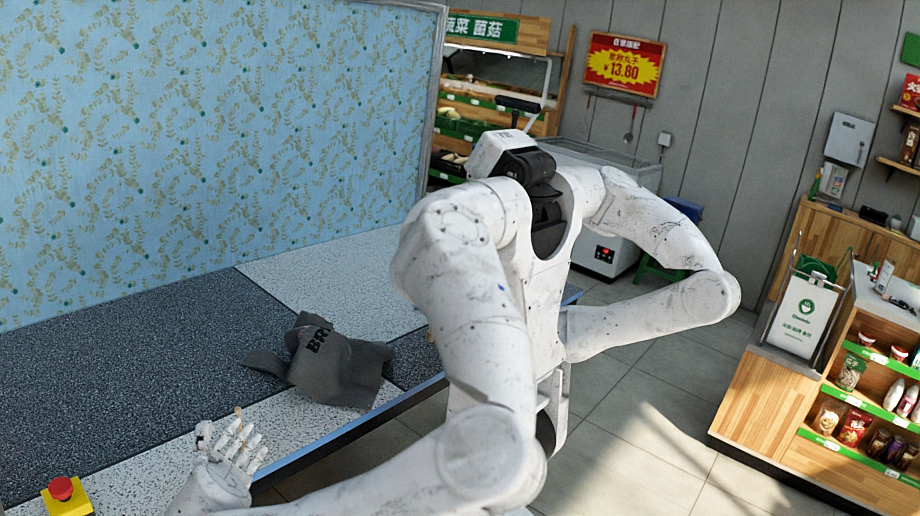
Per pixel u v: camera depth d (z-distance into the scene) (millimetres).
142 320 1192
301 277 1527
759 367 1894
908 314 1513
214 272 1478
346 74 1589
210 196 1386
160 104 1173
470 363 481
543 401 927
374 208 1916
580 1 3777
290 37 1385
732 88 3266
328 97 1572
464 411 457
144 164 1199
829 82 2832
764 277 3455
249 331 1230
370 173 1835
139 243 1263
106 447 808
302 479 1742
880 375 1667
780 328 1853
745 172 3367
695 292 813
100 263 1190
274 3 1300
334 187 1732
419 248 587
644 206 873
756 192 3352
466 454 436
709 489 1903
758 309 3535
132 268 1269
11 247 987
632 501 1827
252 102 1378
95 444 807
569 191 827
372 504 442
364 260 1694
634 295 3549
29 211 999
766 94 3128
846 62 2721
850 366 1689
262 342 1198
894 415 1559
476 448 436
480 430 443
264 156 1478
